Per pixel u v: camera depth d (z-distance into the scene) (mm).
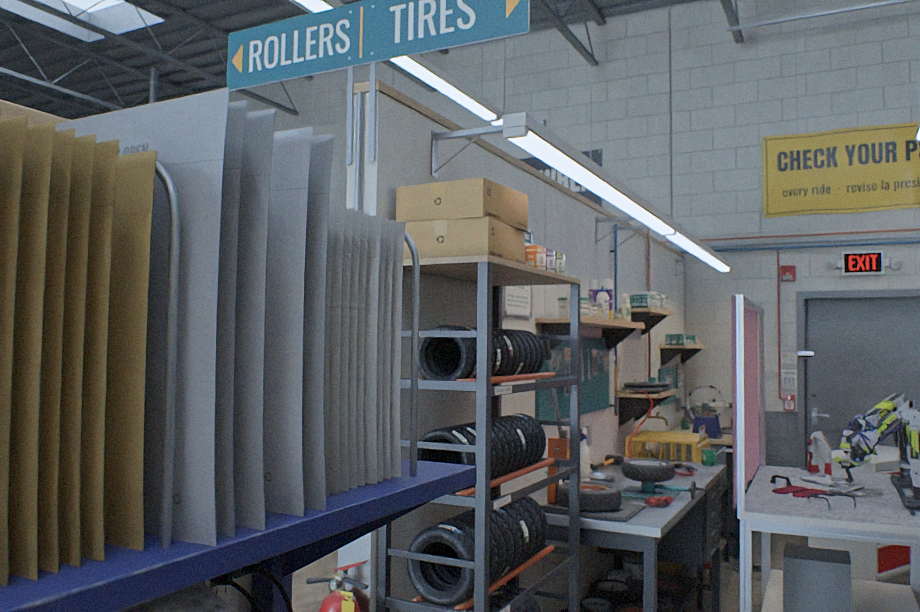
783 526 3298
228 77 2761
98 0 7932
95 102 8577
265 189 593
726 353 6853
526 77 7932
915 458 3461
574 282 3011
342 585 2328
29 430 453
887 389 6359
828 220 6521
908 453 3975
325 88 9165
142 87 9713
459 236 2377
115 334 531
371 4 2479
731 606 4626
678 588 4189
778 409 6624
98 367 496
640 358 5533
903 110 6295
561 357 3847
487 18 2276
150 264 562
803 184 6618
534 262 2749
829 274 6494
